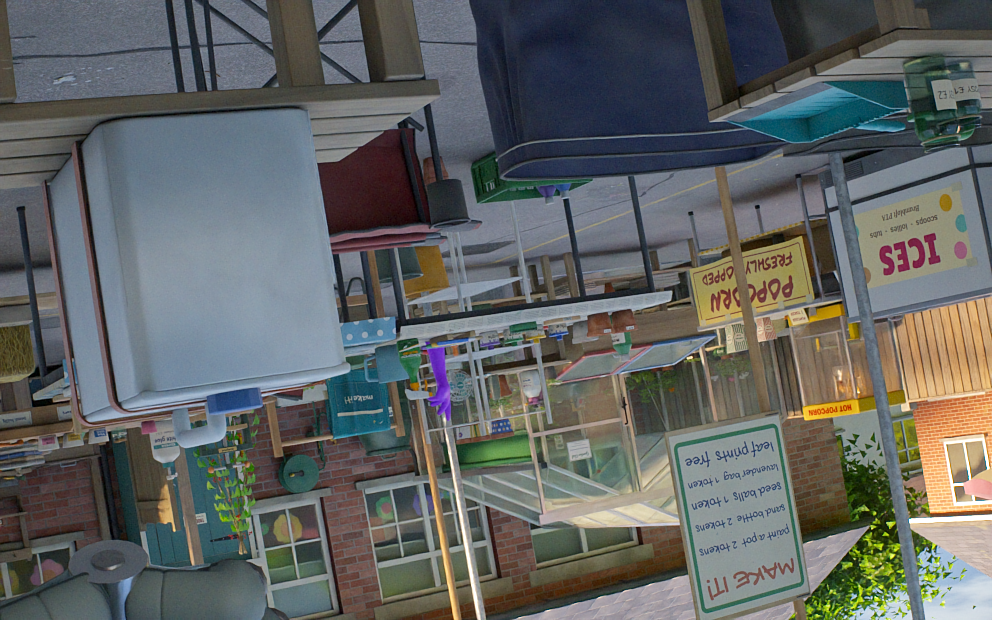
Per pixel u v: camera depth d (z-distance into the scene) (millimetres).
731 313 8528
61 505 12153
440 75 4342
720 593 4979
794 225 8018
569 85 3007
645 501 11726
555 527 13845
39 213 5328
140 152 1530
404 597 13603
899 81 2434
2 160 1622
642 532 14839
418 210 3006
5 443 6096
